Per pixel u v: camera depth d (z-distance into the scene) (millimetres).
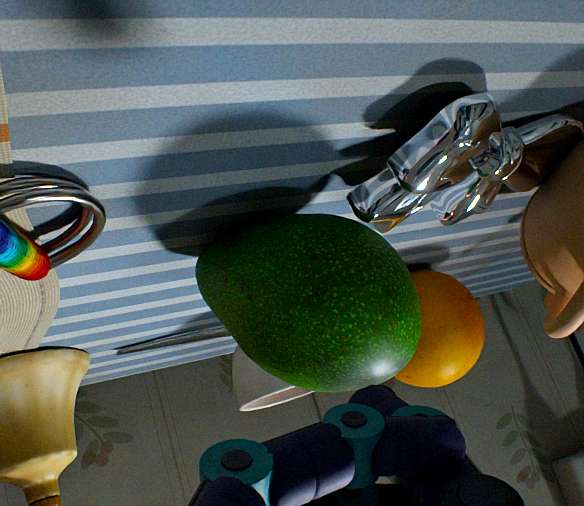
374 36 170
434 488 133
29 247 195
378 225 250
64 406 335
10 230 185
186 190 218
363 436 132
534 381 651
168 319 346
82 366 349
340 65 178
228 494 114
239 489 115
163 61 154
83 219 205
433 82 202
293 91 183
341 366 206
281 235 221
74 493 471
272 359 218
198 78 164
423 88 203
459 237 372
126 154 186
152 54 150
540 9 181
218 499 112
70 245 211
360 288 203
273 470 123
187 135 187
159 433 510
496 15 178
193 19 144
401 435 135
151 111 171
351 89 191
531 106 239
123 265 260
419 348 365
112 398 510
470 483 129
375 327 202
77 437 489
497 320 669
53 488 325
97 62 147
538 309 693
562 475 598
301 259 210
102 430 497
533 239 293
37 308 272
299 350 208
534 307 693
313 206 264
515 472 598
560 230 249
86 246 210
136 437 503
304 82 180
